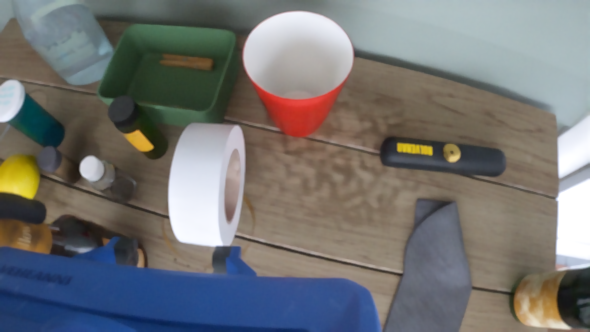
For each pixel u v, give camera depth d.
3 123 0.441
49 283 0.132
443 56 0.435
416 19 0.384
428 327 0.343
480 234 0.379
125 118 0.323
